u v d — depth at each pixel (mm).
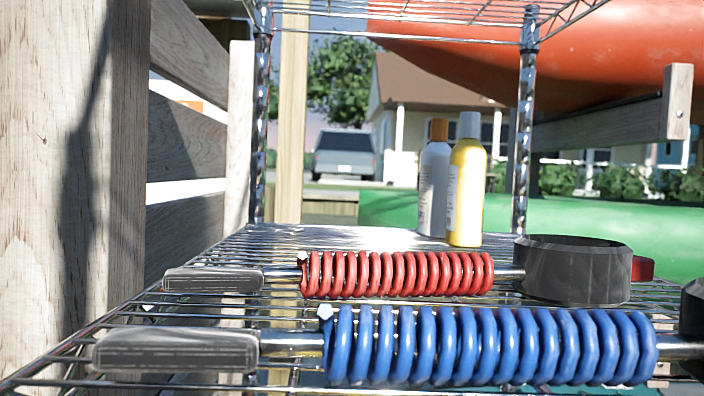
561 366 211
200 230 980
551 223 1233
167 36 737
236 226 1197
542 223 1239
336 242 661
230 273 332
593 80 1252
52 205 364
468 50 1284
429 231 745
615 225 1212
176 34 779
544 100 1393
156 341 200
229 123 1184
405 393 213
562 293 367
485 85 1421
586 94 1306
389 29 1363
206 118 988
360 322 206
